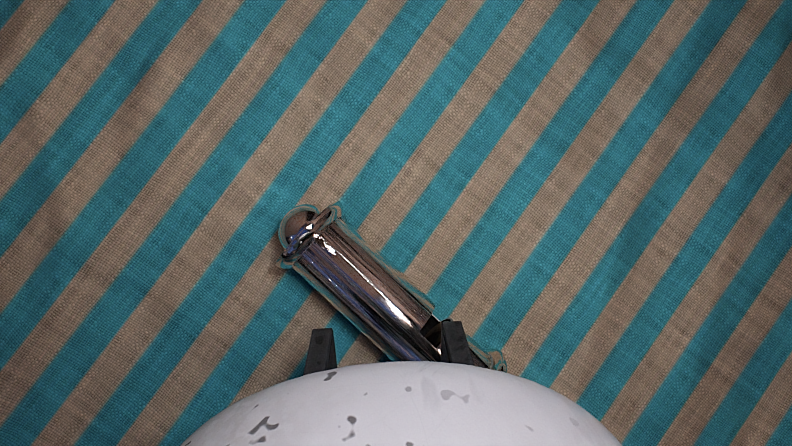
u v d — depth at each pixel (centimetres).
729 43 13.5
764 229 13.5
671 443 13.2
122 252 12.2
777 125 13.6
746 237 13.4
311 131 12.6
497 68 13.0
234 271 12.4
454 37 12.9
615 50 13.2
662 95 13.3
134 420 12.2
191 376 12.3
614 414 13.1
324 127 12.6
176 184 12.3
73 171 12.2
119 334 12.2
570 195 13.1
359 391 5.4
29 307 12.0
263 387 12.4
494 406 5.3
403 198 12.8
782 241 13.5
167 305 12.3
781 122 13.6
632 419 13.1
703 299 13.3
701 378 13.3
